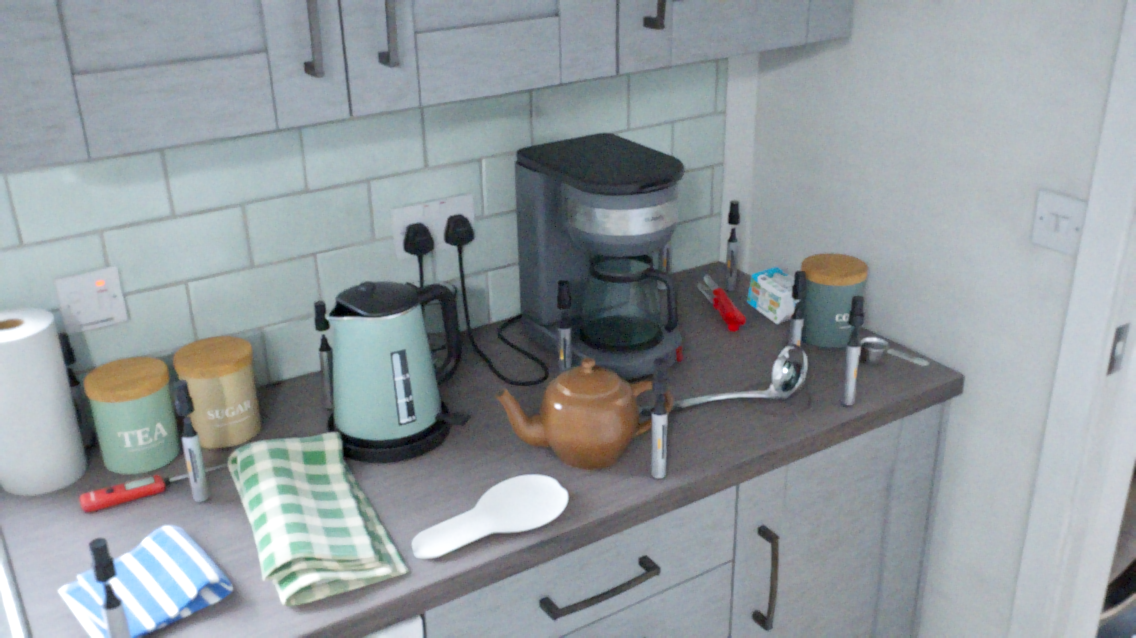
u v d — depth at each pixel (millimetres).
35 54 1150
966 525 1945
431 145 1784
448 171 1818
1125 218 1537
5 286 1509
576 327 1854
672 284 1716
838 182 2006
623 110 1967
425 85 1400
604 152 1760
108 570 1106
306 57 1305
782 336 1903
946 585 2023
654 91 1989
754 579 1681
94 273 1558
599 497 1466
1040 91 1618
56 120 1183
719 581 1636
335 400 1572
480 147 1834
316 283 1760
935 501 1875
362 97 1360
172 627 1249
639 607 1558
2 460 1483
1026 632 1869
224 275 1673
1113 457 1719
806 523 1721
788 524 1697
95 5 1174
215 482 1519
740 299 2050
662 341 1798
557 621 1476
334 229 1743
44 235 1513
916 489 1836
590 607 1502
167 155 1565
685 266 2180
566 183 1673
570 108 1904
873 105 1893
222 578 1287
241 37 1267
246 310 1710
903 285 1933
